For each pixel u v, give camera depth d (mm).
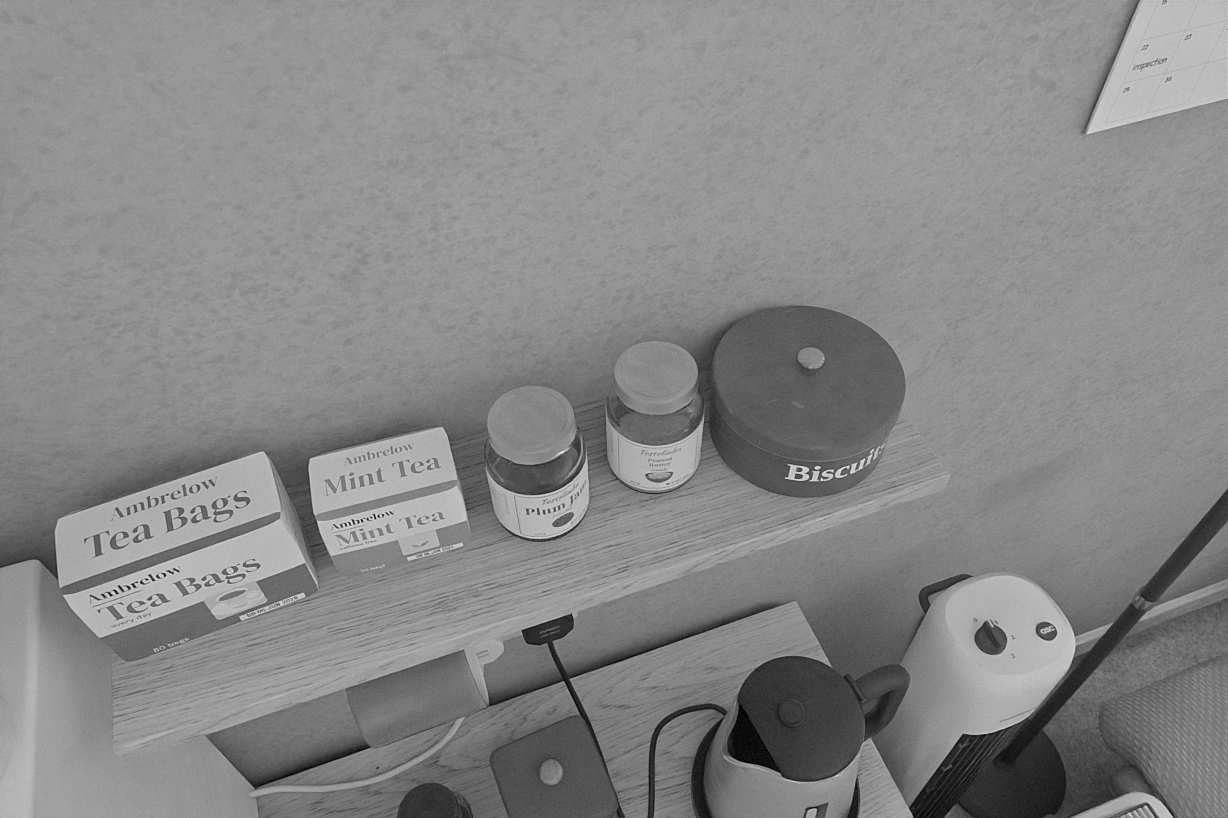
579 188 618
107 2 442
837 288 787
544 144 583
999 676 1033
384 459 656
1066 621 1077
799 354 699
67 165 492
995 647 1040
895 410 685
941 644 1073
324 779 1054
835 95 634
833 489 711
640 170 624
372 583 679
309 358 645
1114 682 1854
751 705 873
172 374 615
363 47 500
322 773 1058
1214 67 733
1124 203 839
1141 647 1899
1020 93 693
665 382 657
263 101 503
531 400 649
